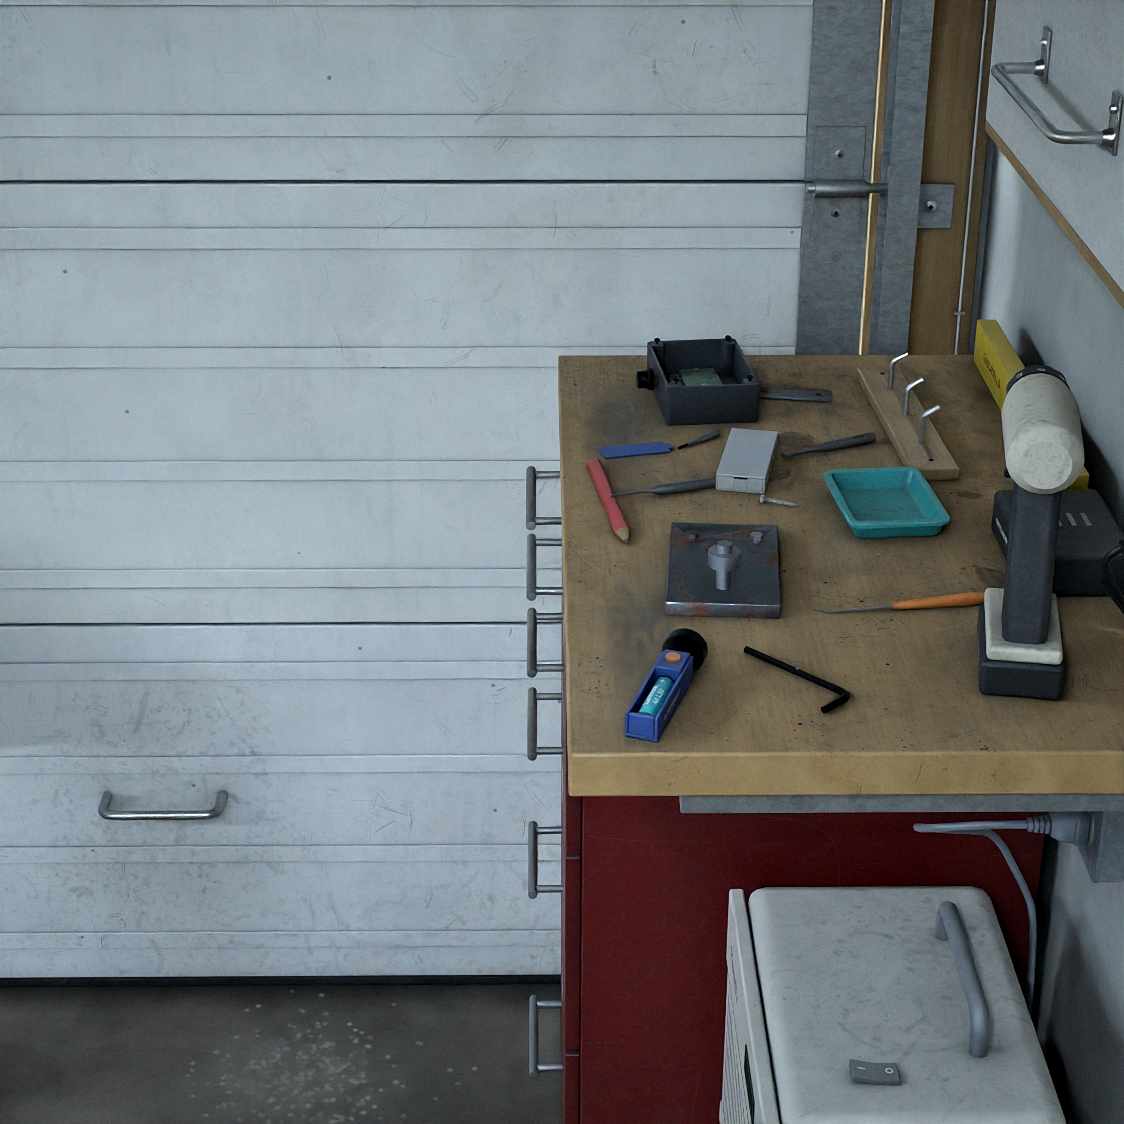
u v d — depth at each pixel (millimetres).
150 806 2557
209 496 2377
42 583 2419
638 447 1934
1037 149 1840
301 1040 2591
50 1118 2460
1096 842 1688
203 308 2280
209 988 2684
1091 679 1542
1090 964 1890
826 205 2232
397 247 2250
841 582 1687
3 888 2606
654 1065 2105
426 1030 2609
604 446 1942
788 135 2202
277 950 2653
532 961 2665
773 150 2212
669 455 1923
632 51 2165
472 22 2149
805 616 1632
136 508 2383
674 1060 2102
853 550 1741
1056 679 1502
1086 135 1588
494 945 2650
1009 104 1949
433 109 2188
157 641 2458
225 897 2616
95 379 2314
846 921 1875
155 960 2657
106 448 2350
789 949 1837
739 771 1452
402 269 2263
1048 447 1431
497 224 2243
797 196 2234
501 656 2472
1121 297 1576
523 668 2477
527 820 2573
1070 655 1576
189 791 2548
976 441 1956
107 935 2635
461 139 2202
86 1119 2459
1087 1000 1900
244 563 2415
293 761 2528
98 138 2197
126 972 2664
